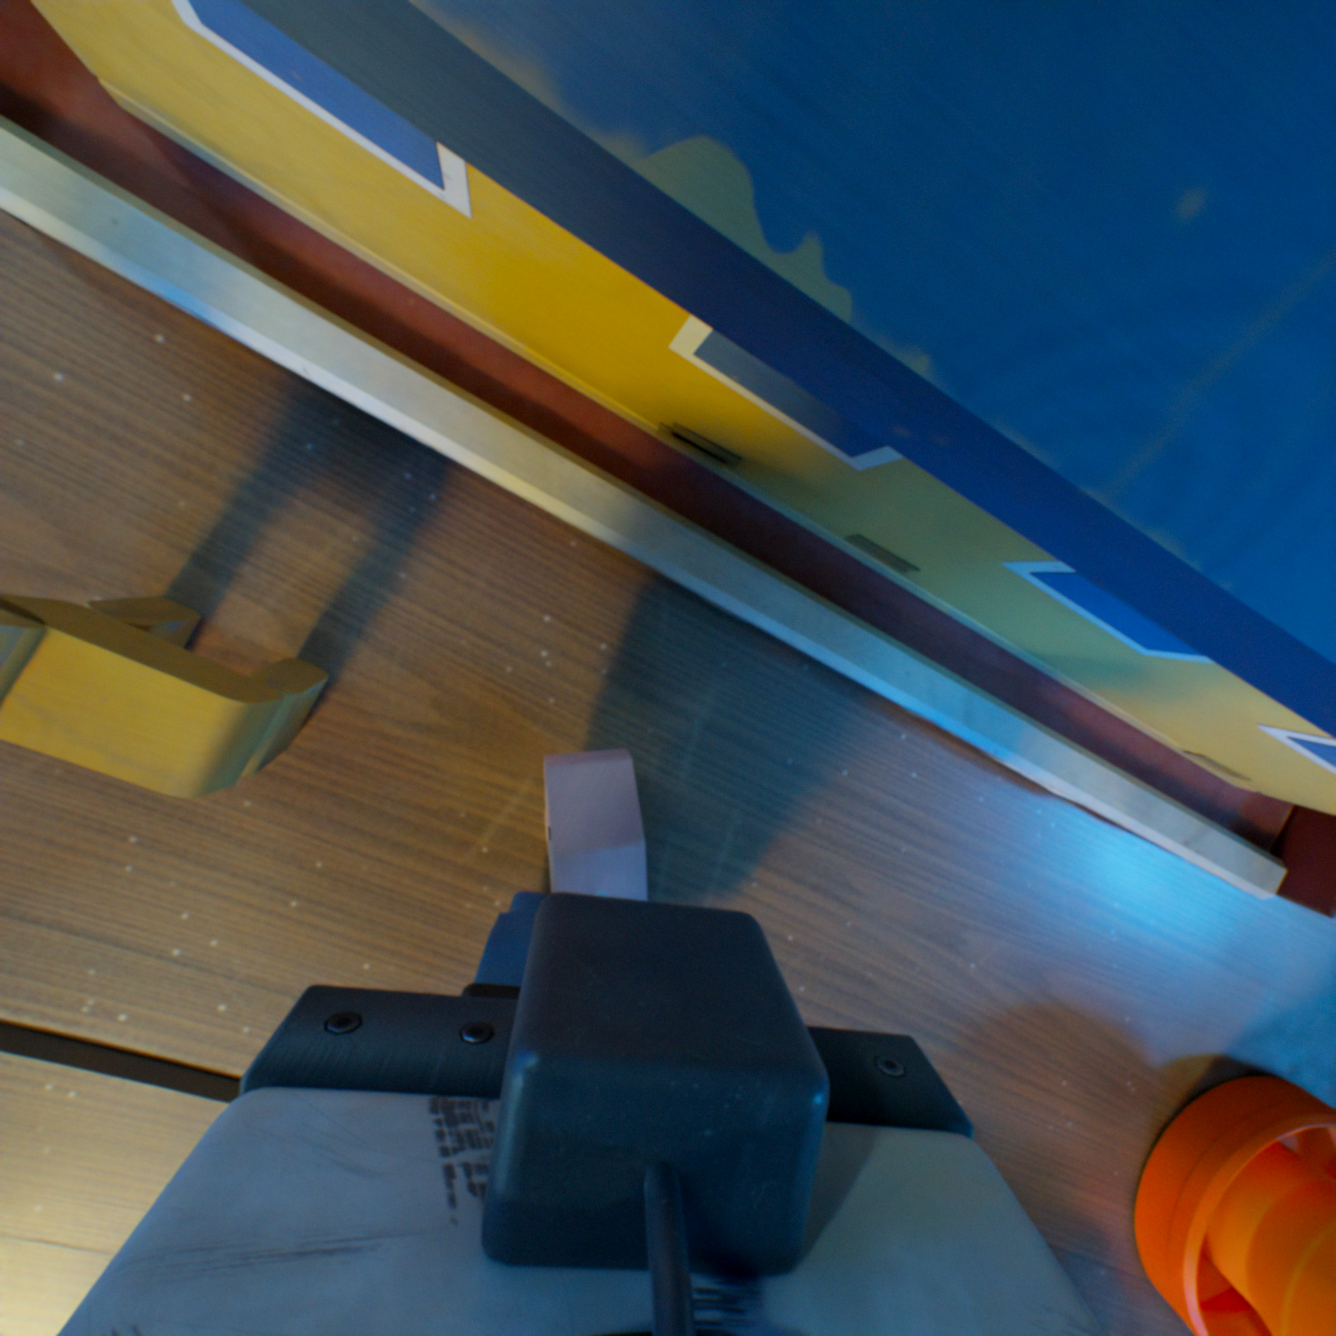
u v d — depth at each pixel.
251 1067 0.085
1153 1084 0.232
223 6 0.069
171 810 0.155
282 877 0.162
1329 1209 0.210
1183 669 0.114
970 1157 0.088
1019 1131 0.221
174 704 0.111
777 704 0.186
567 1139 0.064
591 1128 0.064
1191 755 0.168
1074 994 0.221
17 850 0.149
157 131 0.113
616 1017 0.070
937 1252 0.074
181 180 0.115
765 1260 0.067
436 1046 0.093
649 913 0.094
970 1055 0.214
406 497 0.160
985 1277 0.073
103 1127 0.159
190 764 0.113
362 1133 0.077
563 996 0.072
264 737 0.131
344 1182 0.071
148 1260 0.062
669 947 0.086
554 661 0.171
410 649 0.163
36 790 0.149
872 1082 0.100
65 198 0.108
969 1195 0.082
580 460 0.131
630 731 0.178
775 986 0.081
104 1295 0.059
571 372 0.123
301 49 0.069
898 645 0.151
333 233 0.116
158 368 0.146
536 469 0.128
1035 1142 0.223
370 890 0.167
